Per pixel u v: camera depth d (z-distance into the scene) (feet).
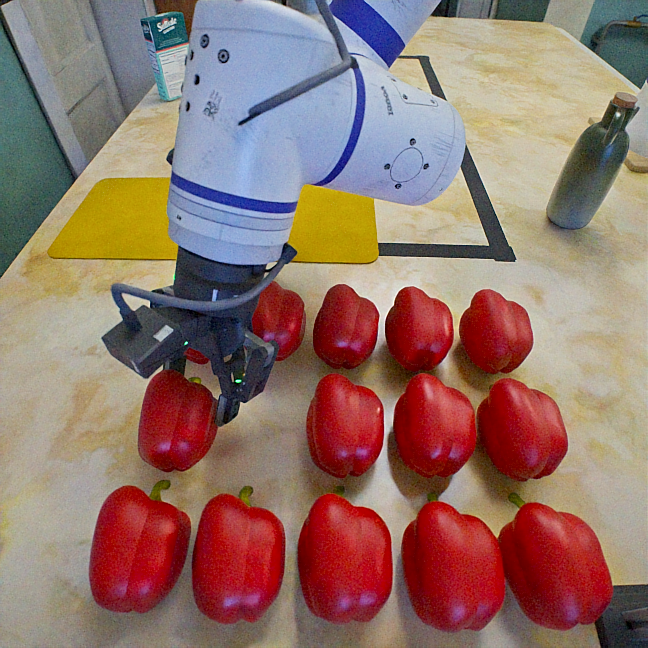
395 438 1.270
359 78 0.948
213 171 0.892
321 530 0.972
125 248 2.006
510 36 4.432
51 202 3.737
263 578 0.937
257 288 1.052
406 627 1.029
